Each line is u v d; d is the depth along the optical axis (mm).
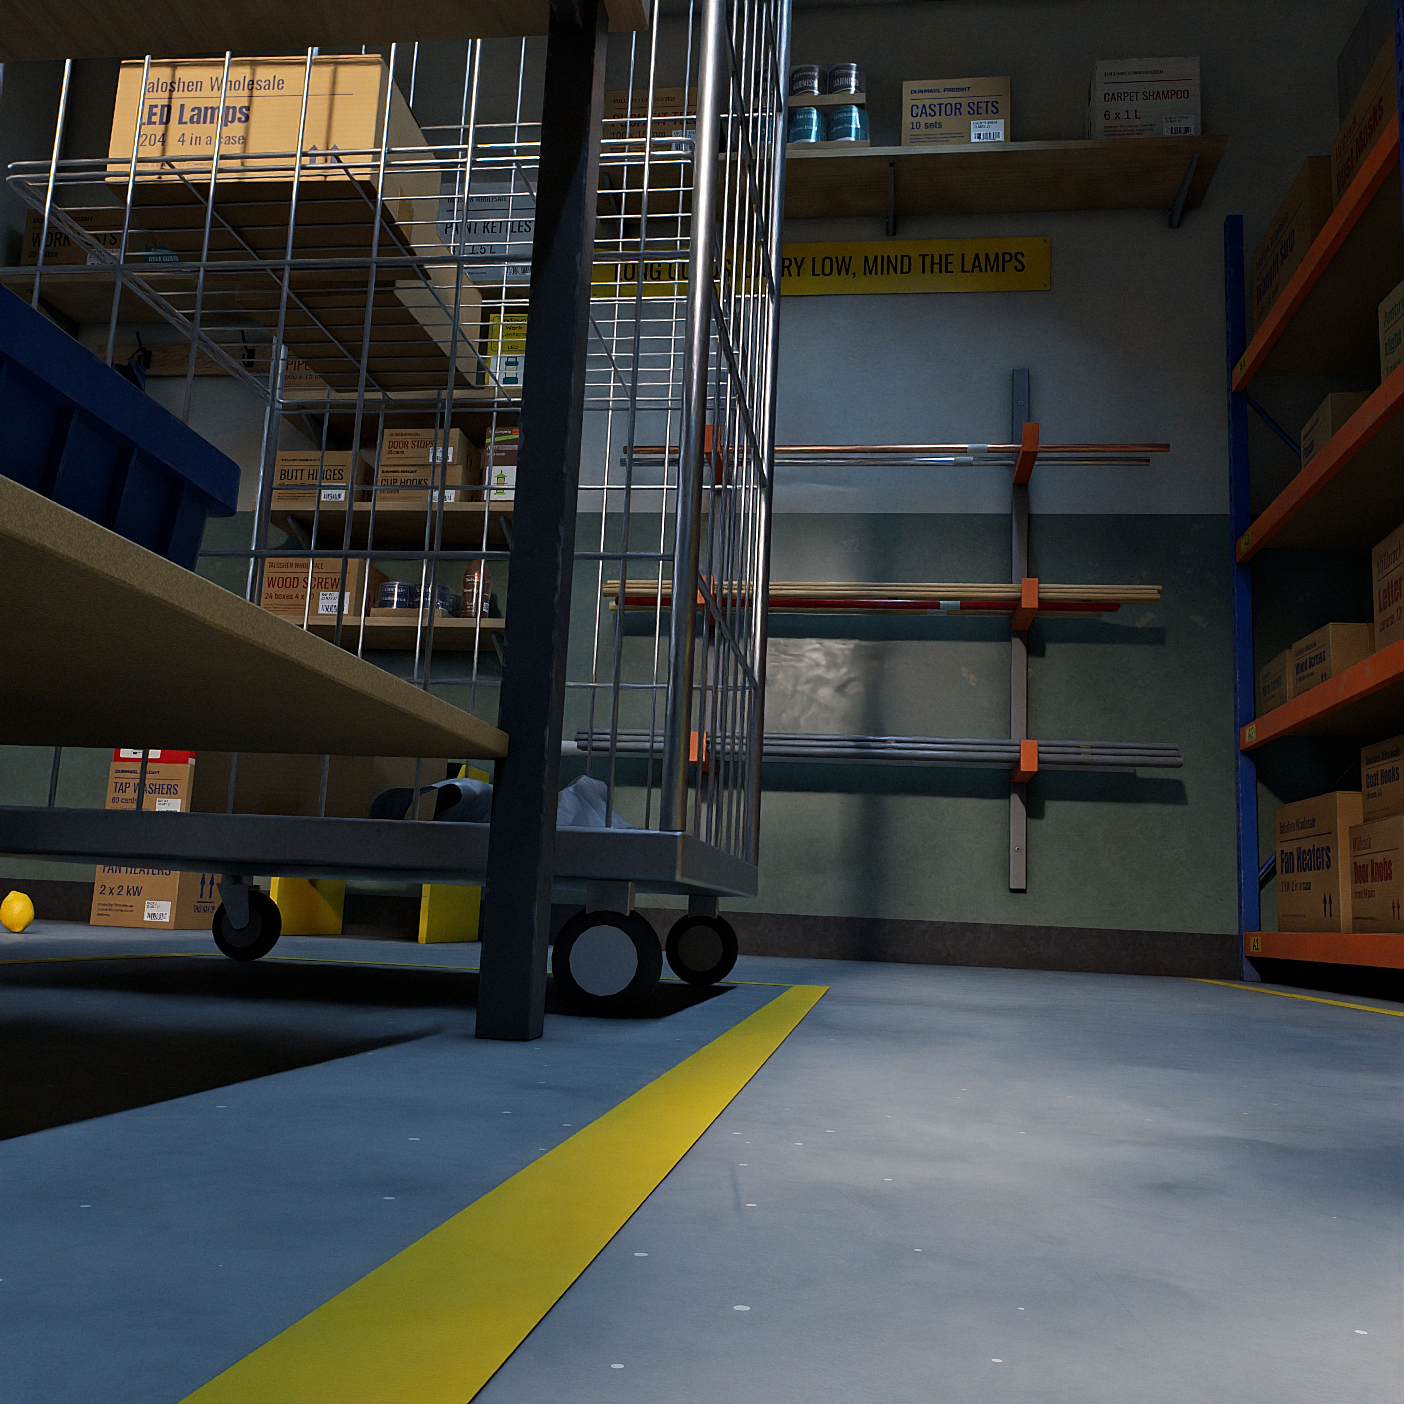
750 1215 406
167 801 3317
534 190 3519
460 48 3949
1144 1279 352
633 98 3522
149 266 1308
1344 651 2690
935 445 3329
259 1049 787
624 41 3878
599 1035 978
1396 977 3156
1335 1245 403
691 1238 374
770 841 3415
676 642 1160
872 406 3581
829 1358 276
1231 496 3342
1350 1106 757
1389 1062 1063
